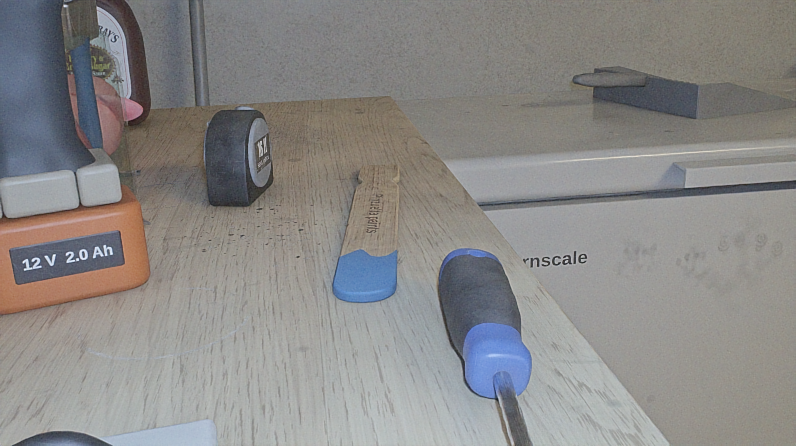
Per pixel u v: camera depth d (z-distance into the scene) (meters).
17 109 0.389
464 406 0.305
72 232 0.405
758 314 1.028
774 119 1.072
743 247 0.994
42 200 0.399
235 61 1.401
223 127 0.571
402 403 0.308
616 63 1.494
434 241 0.491
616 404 0.302
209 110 1.006
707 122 1.069
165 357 0.353
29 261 0.398
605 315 0.998
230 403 0.313
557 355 0.342
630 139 0.983
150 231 0.531
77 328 0.386
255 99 1.426
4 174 0.391
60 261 0.405
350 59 1.426
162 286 0.435
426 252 0.472
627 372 1.028
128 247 0.421
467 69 1.460
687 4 1.477
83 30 0.557
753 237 0.991
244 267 0.459
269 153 0.614
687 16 1.485
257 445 0.284
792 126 1.024
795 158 0.937
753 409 1.074
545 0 1.440
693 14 1.485
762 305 1.024
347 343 0.360
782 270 1.012
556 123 1.099
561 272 0.971
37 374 0.342
